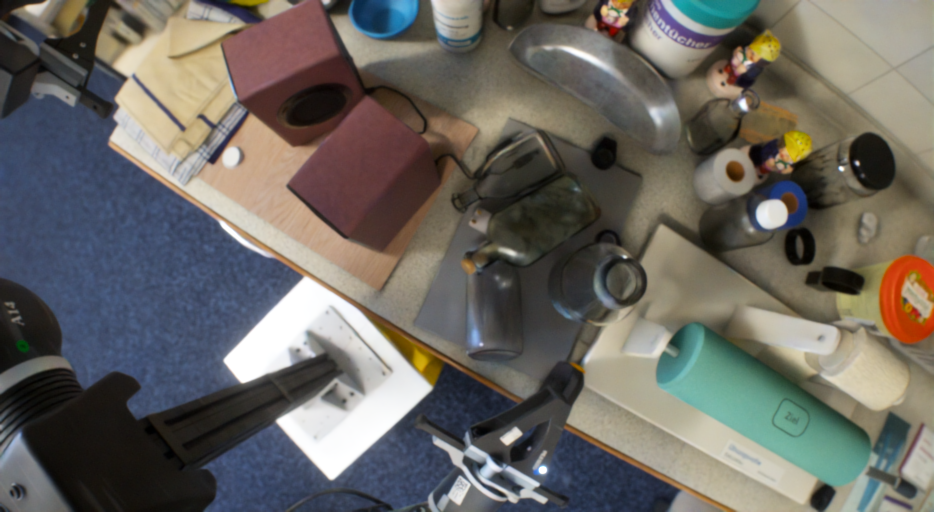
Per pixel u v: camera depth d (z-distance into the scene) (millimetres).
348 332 986
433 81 589
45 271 1479
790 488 535
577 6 587
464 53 591
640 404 544
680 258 554
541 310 567
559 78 587
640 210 579
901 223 578
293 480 1438
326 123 549
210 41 554
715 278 552
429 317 567
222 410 509
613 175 577
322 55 418
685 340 461
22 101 180
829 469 426
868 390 343
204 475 366
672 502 1428
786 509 555
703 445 540
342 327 997
